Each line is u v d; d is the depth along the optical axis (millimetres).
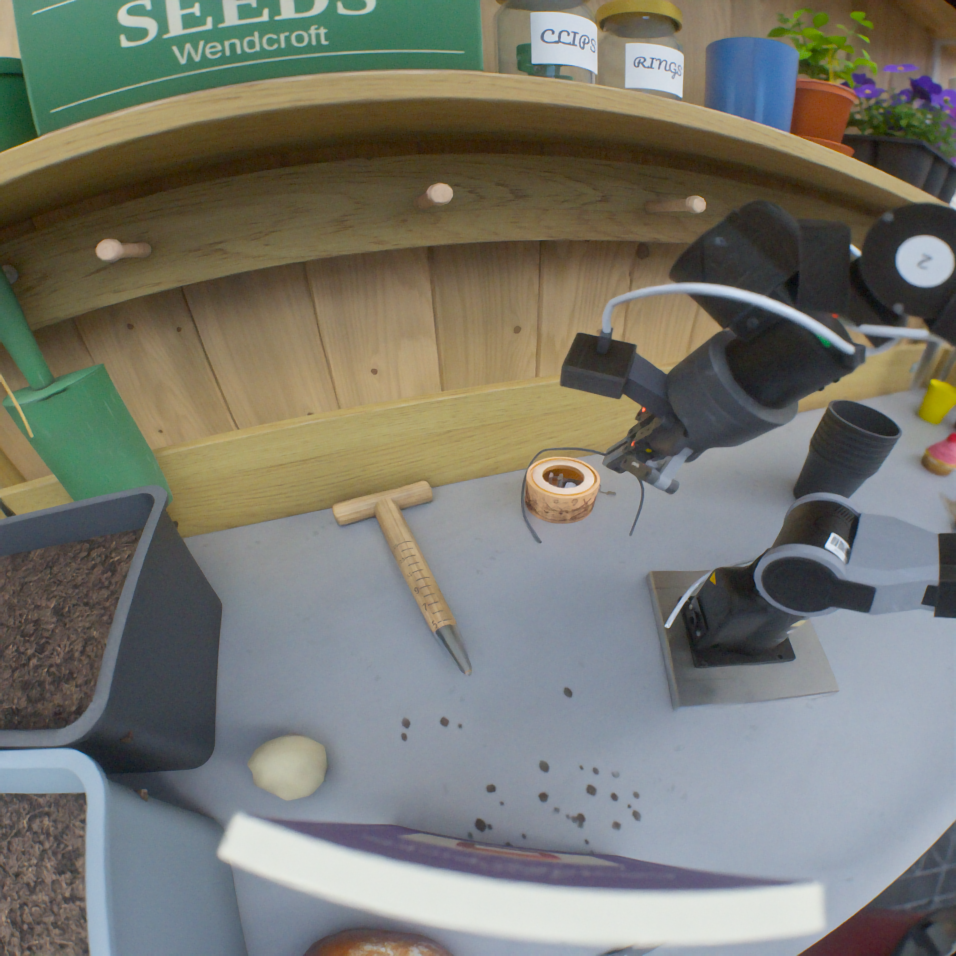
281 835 79
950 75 273
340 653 342
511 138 305
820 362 167
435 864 84
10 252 209
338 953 128
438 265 403
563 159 298
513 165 294
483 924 62
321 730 284
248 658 335
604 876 94
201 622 316
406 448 472
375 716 295
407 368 477
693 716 277
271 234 284
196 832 175
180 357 384
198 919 124
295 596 394
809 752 233
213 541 458
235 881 180
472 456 508
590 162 304
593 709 292
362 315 418
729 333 229
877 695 257
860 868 150
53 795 141
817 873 157
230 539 460
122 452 327
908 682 258
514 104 185
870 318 143
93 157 143
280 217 277
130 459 337
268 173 250
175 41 112
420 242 324
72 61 97
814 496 255
